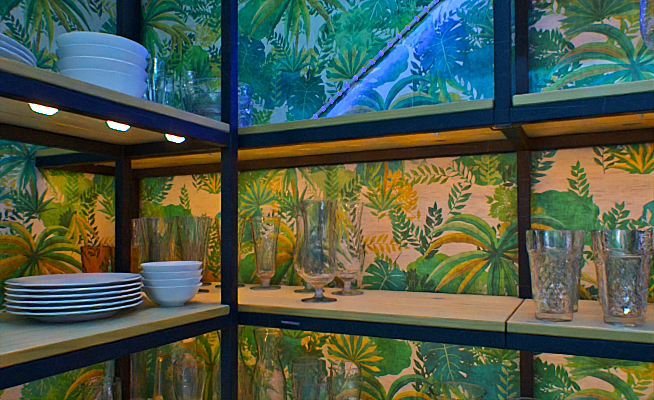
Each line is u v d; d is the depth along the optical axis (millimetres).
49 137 970
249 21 1421
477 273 1135
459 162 1158
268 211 1380
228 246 994
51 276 922
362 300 1039
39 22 1326
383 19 1246
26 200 1287
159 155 1115
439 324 837
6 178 1243
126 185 1132
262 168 1350
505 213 1112
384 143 1123
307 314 945
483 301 1017
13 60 619
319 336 1305
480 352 1129
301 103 1342
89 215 1451
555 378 1062
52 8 1359
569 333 753
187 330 880
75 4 1421
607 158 1028
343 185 1284
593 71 1043
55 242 1356
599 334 736
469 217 1146
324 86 1313
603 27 1037
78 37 852
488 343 803
